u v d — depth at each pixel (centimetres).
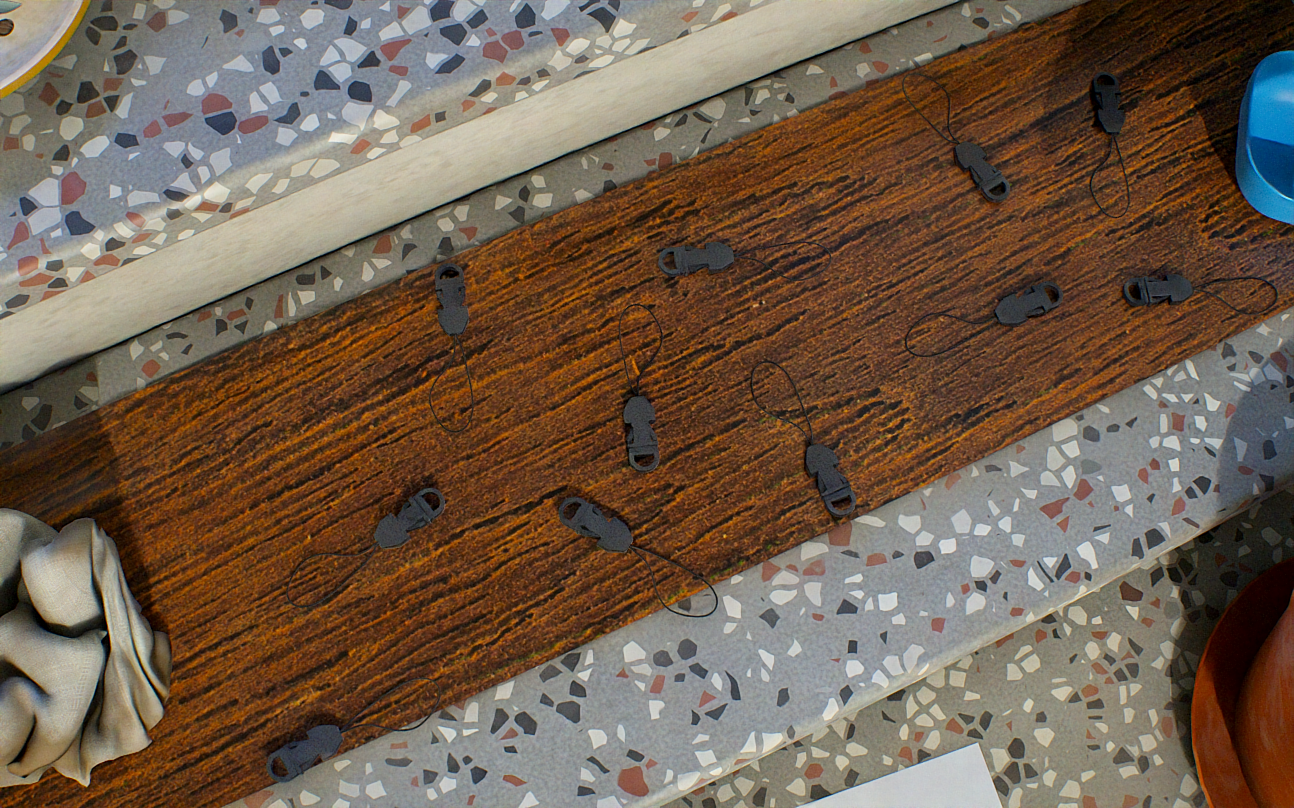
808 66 87.2
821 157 85.0
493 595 76.2
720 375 80.5
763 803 87.0
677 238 83.0
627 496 78.1
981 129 85.9
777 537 77.6
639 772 73.7
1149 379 81.4
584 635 75.7
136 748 71.9
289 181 70.3
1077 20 88.7
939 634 76.4
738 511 78.0
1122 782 87.9
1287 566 90.6
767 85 86.7
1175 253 83.7
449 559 76.7
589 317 81.3
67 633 70.5
